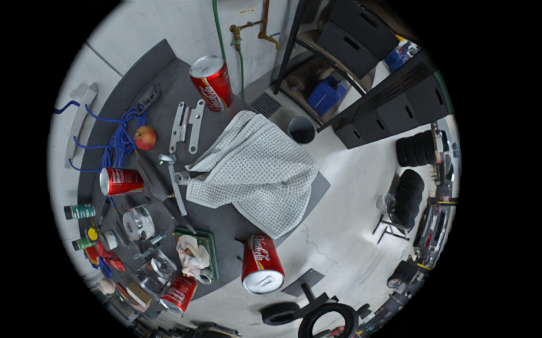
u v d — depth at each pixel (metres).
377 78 1.466
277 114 1.216
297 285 0.988
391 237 1.067
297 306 0.851
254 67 0.763
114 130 0.248
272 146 0.232
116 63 0.116
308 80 1.006
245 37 0.448
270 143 0.234
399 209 0.802
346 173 1.171
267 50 0.668
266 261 0.135
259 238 0.206
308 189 0.225
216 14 0.198
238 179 0.223
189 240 0.196
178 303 0.105
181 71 0.274
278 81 1.025
